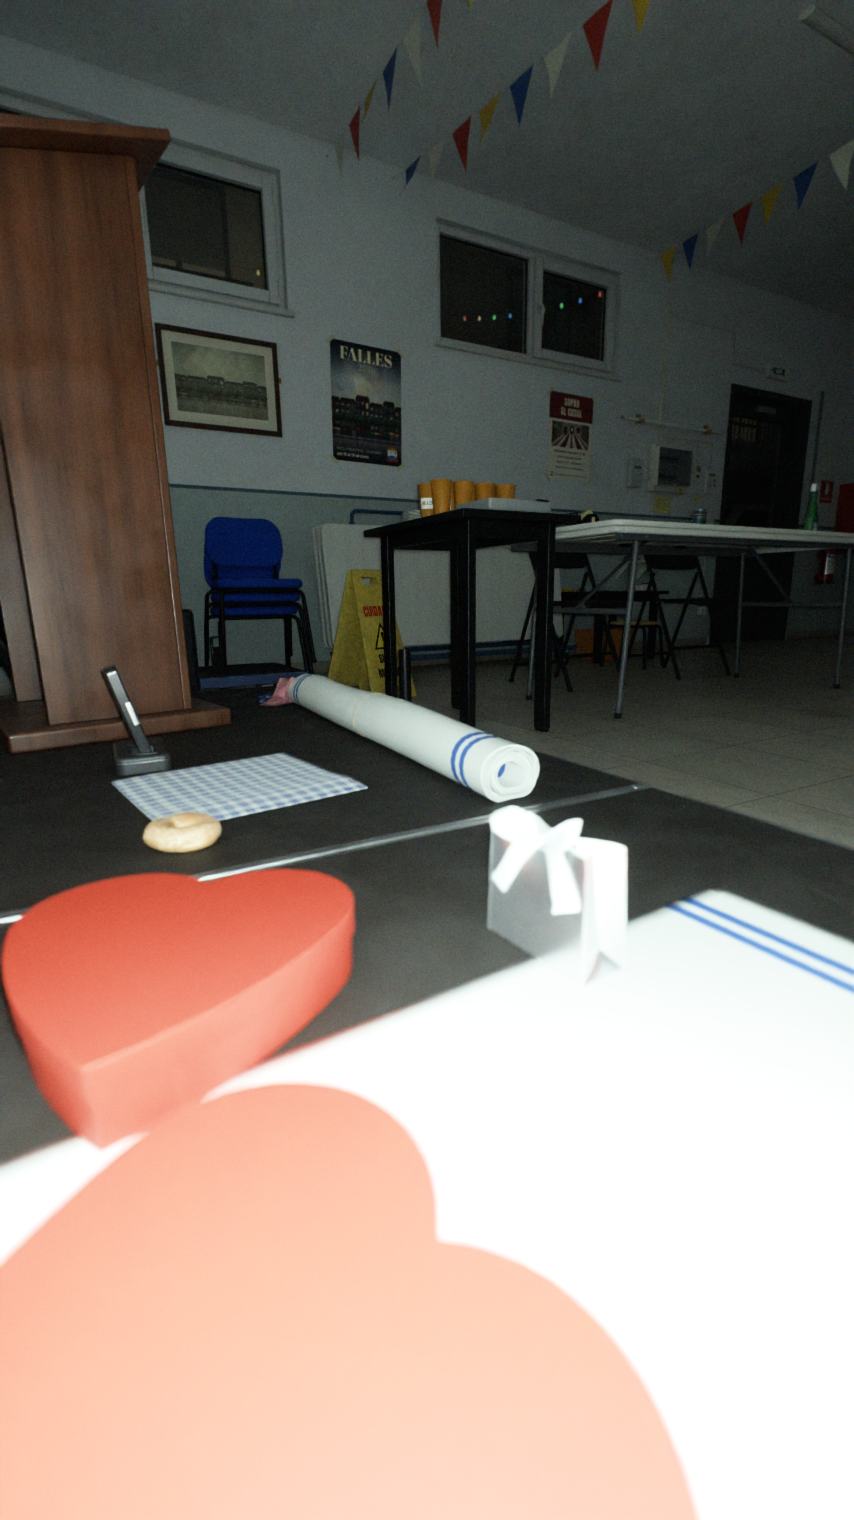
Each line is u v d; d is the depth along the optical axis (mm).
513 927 544
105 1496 170
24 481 1221
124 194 1238
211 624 3949
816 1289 271
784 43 3080
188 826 761
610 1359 199
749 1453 220
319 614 4083
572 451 4970
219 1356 201
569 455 4964
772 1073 394
